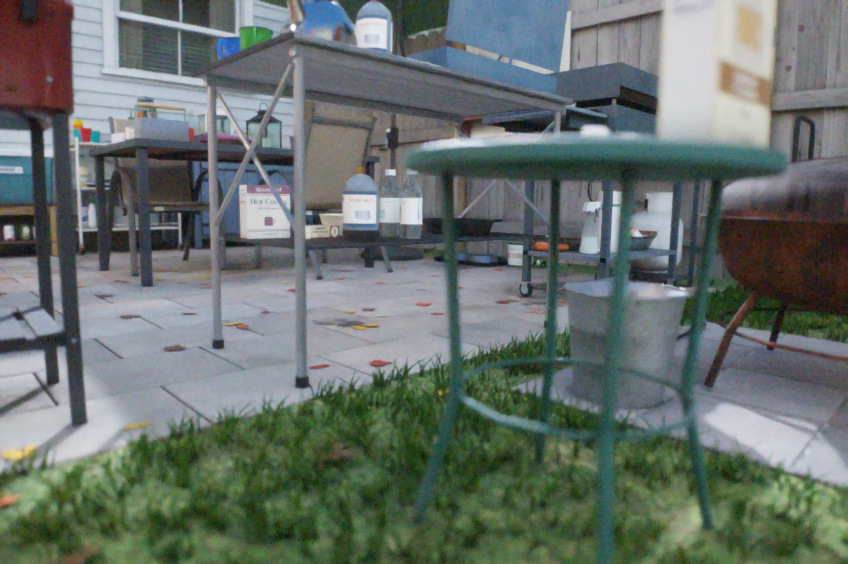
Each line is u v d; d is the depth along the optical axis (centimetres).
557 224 87.1
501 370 153.2
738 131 58.4
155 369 146.7
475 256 405.1
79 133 443.9
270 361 156.8
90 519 77.1
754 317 220.8
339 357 162.2
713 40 54.5
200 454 98.9
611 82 228.0
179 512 76.4
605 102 239.0
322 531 76.6
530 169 61.8
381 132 522.4
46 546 67.1
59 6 97.5
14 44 93.6
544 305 250.1
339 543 68.4
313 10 133.1
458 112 221.0
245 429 110.5
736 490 88.4
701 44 55.5
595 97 233.7
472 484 85.2
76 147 417.7
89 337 178.3
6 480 84.8
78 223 452.9
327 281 313.2
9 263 372.8
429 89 176.3
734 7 55.3
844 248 105.6
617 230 54.7
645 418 117.0
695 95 56.4
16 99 94.9
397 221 176.8
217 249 165.3
